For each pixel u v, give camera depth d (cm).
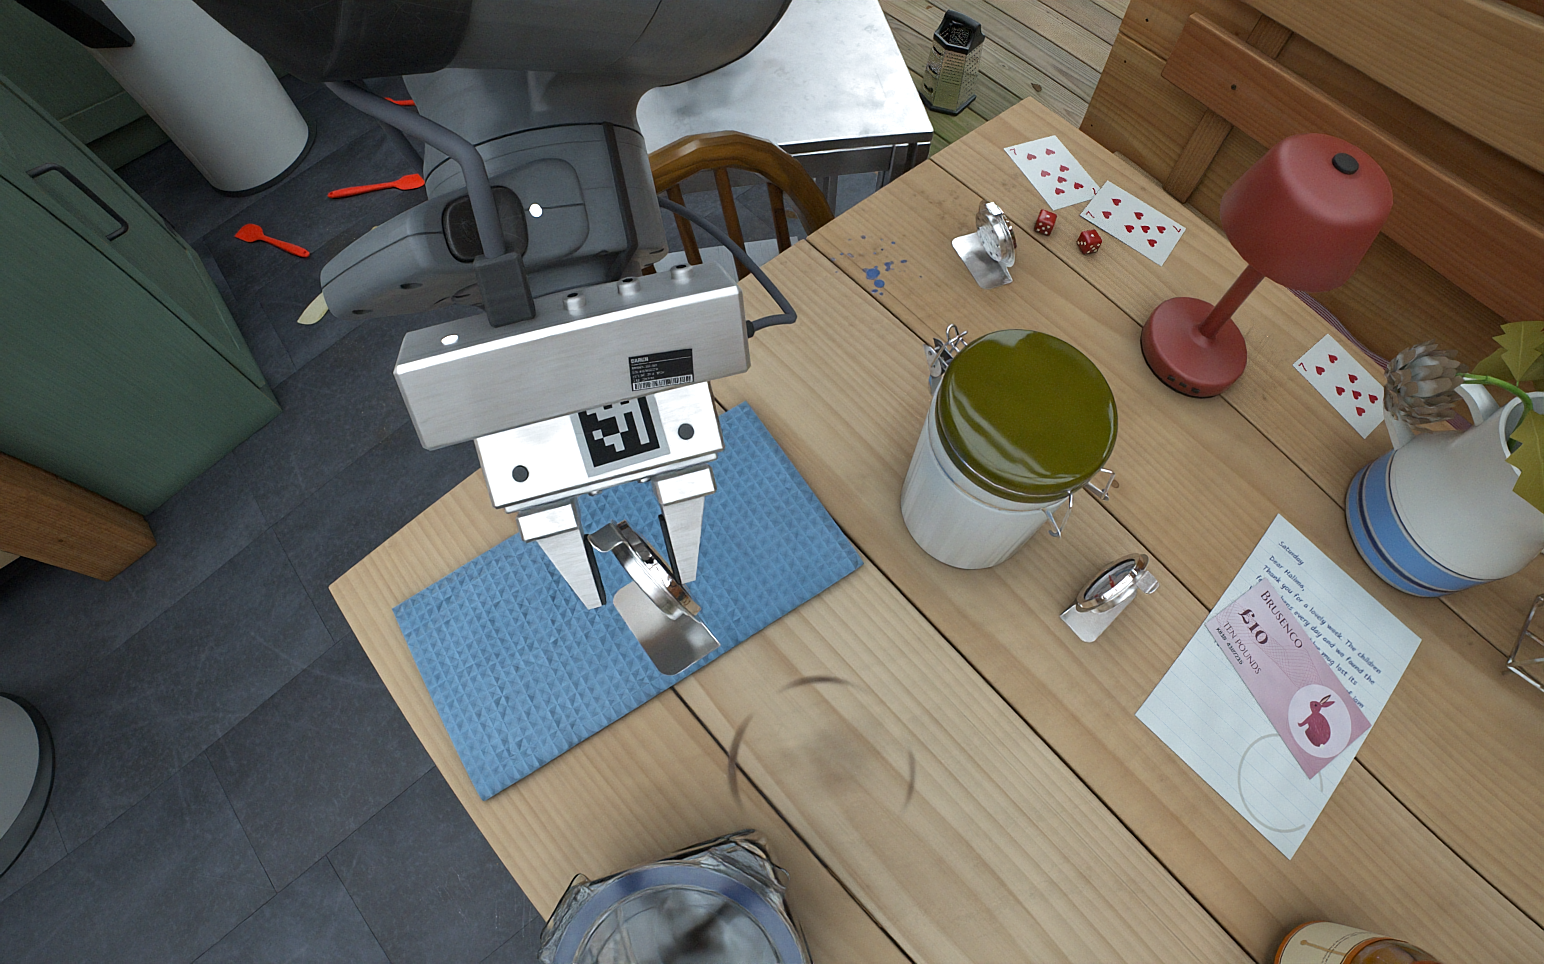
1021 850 43.9
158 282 107.2
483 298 17.6
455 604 49.5
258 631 124.3
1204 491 53.5
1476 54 64.8
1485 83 65.5
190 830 110.2
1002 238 57.0
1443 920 41.3
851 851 44.1
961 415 38.5
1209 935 41.4
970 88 172.3
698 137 59.5
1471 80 66.1
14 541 108.6
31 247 89.8
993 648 49.1
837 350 58.2
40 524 109.8
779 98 71.7
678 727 47.1
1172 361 55.3
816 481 53.8
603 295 19.1
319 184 168.6
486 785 44.8
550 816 44.8
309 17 13.4
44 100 154.1
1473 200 71.7
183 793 112.6
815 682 48.3
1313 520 52.5
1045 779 45.6
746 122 70.2
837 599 50.5
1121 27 95.1
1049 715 47.2
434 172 24.4
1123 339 58.8
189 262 138.6
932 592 50.6
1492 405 42.5
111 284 99.9
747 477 53.1
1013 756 46.3
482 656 48.1
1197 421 55.8
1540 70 62.5
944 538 47.6
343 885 107.7
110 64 134.1
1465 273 76.5
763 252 125.0
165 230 136.3
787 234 71.7
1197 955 41.0
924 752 46.5
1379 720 46.4
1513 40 62.5
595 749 46.5
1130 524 52.5
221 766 114.6
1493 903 41.7
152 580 127.9
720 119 70.4
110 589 127.1
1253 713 46.8
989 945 41.7
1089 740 46.5
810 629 49.7
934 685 48.1
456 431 18.3
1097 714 47.2
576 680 47.8
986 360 39.8
